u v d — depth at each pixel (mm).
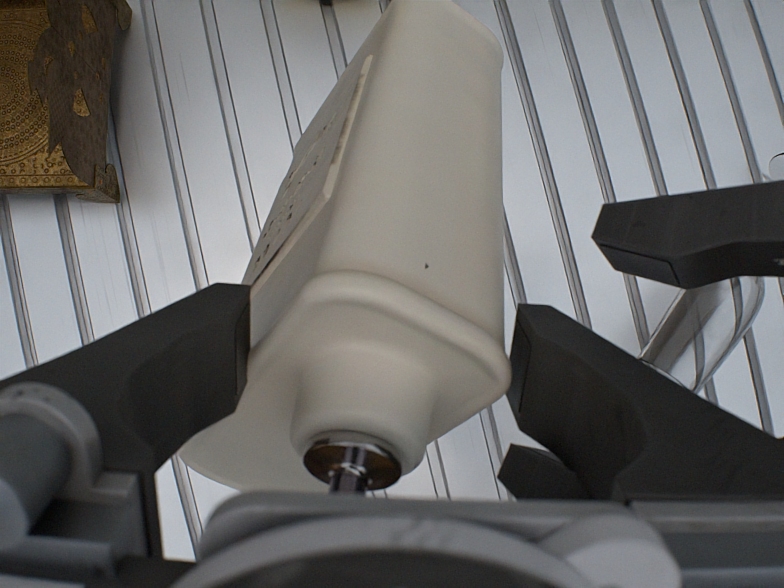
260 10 486
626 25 512
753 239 125
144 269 468
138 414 113
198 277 483
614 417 119
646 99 509
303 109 485
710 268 141
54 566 74
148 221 470
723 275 146
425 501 65
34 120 435
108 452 86
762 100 519
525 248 493
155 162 473
